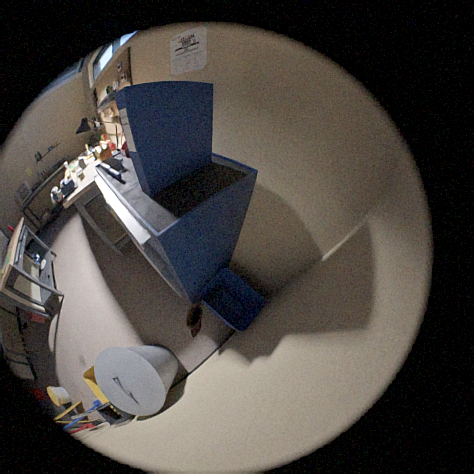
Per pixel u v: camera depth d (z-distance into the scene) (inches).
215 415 6.97
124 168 18.44
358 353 2.57
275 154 13.44
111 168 17.06
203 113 10.74
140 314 42.51
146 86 4.80
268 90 7.13
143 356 19.96
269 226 22.53
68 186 22.32
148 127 8.13
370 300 4.00
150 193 13.34
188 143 12.64
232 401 8.05
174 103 7.77
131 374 16.16
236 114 12.31
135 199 13.70
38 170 38.31
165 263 17.79
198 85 7.27
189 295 29.52
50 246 57.33
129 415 13.27
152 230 10.90
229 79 8.05
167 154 11.71
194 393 15.58
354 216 9.80
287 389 5.13
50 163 45.47
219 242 22.31
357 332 3.69
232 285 40.01
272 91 6.98
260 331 20.31
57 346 28.62
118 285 47.52
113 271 50.43
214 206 14.06
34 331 26.83
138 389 14.60
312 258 18.94
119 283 47.95
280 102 7.66
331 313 7.65
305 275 19.99
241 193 16.88
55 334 31.56
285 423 2.29
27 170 27.66
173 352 36.50
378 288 3.66
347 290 7.24
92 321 39.05
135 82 13.13
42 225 58.52
